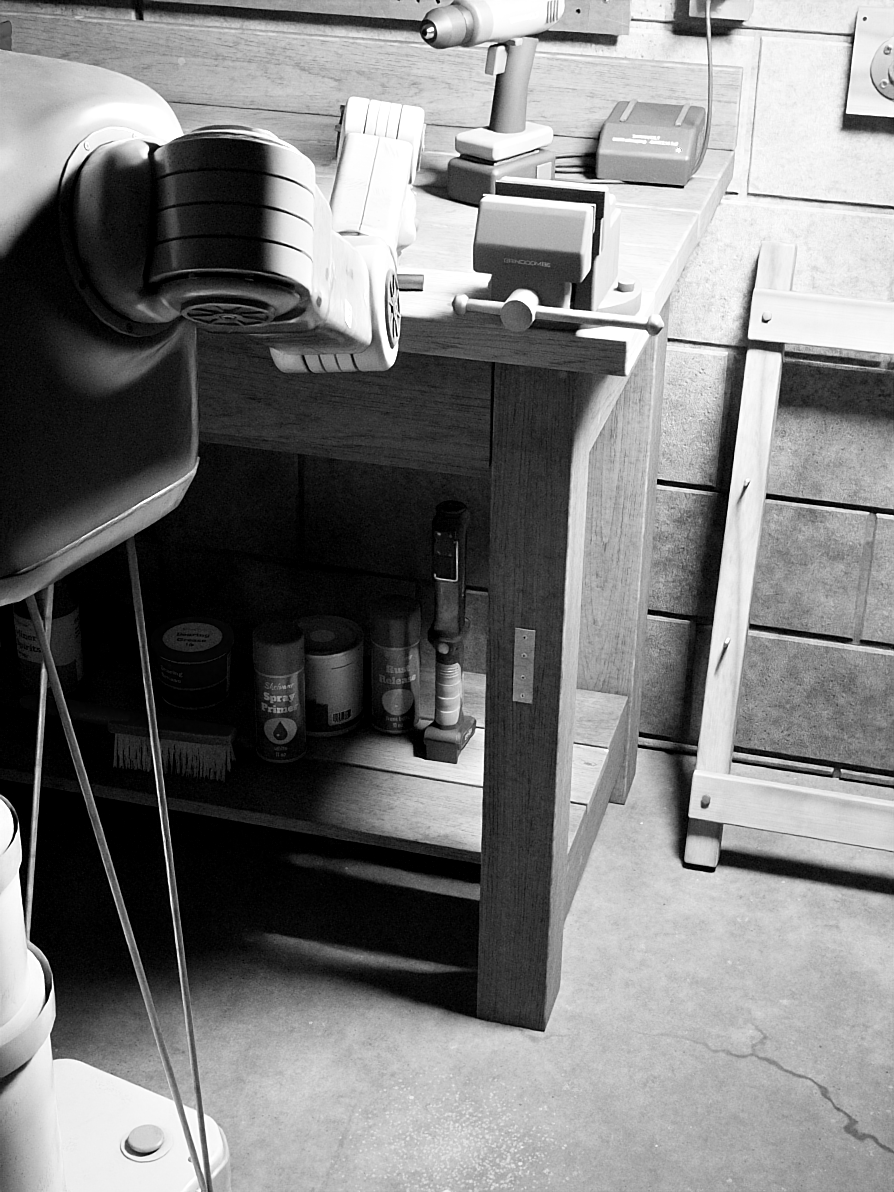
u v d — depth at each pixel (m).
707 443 2.591
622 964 2.405
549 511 1.973
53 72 1.181
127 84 1.188
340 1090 2.200
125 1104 1.833
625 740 2.662
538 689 2.074
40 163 1.095
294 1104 2.179
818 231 2.421
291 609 2.895
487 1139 2.135
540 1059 2.250
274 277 1.103
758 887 2.549
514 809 2.155
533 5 2.092
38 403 1.130
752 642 2.710
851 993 2.363
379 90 2.465
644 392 2.419
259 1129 2.144
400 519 2.774
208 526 2.869
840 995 2.359
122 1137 1.795
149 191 1.110
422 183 2.237
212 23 2.511
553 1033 2.290
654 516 2.663
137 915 2.477
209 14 2.506
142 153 1.117
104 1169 1.759
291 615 2.900
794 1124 2.163
